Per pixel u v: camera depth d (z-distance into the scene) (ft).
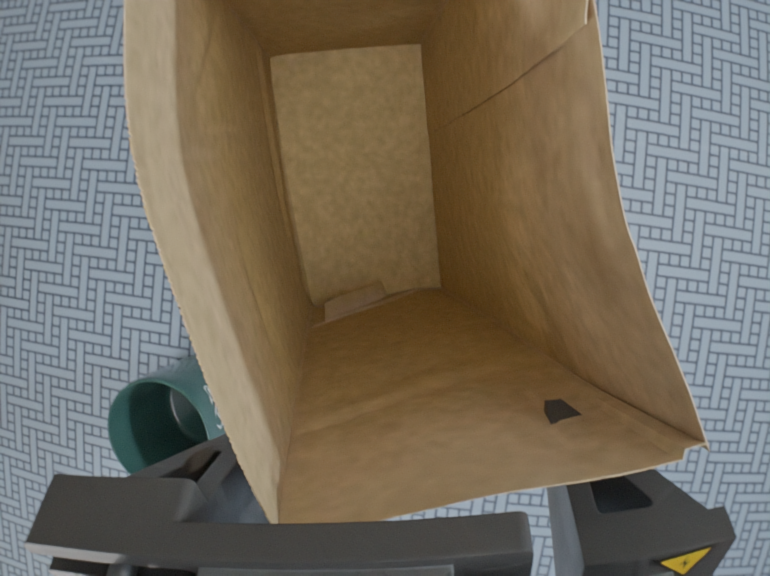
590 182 0.328
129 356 1.568
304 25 0.751
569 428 0.405
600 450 0.362
